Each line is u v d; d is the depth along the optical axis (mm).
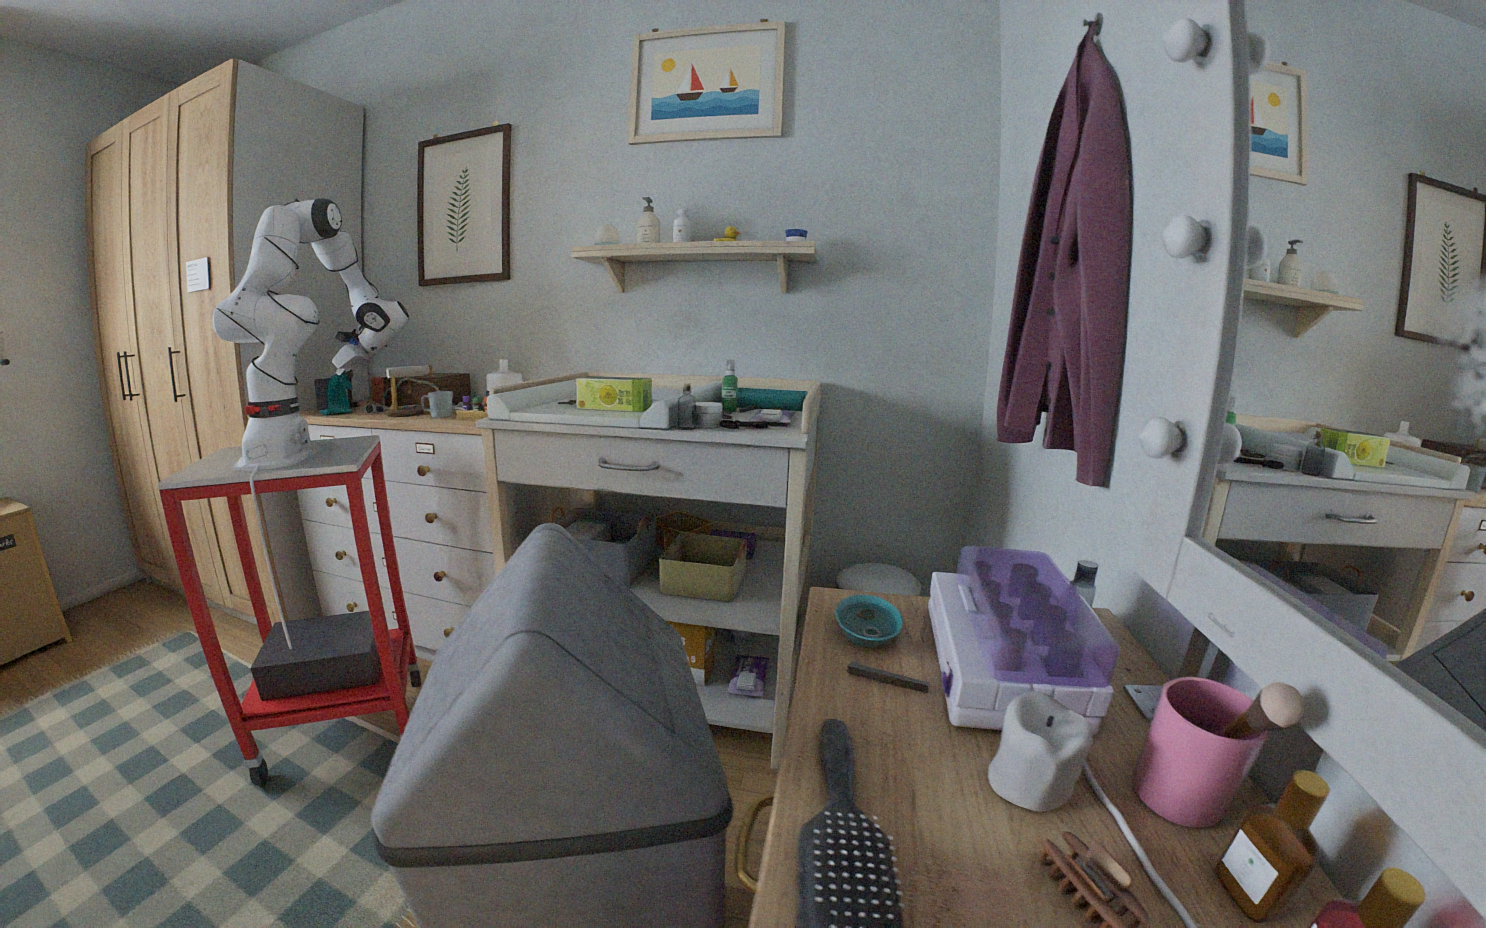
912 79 1401
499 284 1810
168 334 1482
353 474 1059
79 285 1573
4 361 1259
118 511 1841
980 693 456
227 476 928
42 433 1488
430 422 1434
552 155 1666
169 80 1741
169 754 1062
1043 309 879
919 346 1584
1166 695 363
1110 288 716
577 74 1584
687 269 1670
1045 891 299
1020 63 1165
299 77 1783
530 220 1734
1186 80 518
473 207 1752
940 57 1367
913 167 1465
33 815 737
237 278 1383
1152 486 644
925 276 1533
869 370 1631
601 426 1187
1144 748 375
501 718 422
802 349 1658
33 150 1261
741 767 1335
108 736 1049
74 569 1631
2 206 1200
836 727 460
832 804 376
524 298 1803
